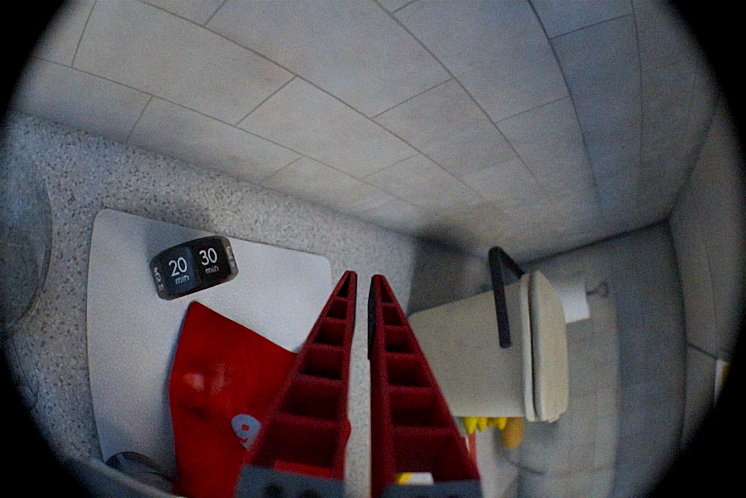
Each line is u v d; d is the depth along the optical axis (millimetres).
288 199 395
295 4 159
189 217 292
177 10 142
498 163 361
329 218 442
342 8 166
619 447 604
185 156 290
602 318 743
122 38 145
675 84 200
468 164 360
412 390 92
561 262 848
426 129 294
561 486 672
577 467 664
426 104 261
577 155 345
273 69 208
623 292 717
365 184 389
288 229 385
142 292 236
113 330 206
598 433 661
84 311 192
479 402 382
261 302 328
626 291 712
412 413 95
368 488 360
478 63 215
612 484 571
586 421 695
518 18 172
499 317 387
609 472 594
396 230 552
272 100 239
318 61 207
